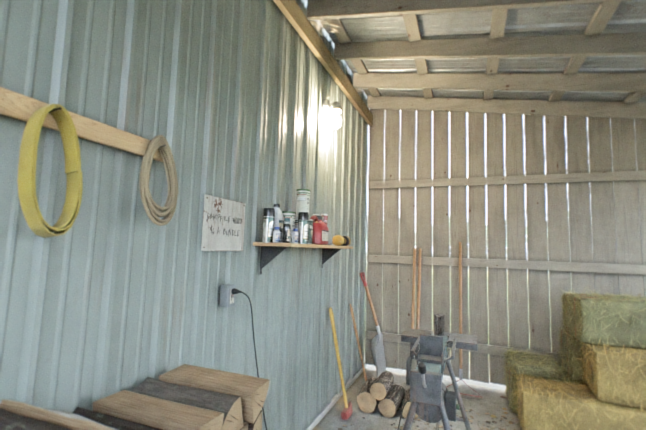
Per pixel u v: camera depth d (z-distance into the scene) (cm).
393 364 427.2
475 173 416.2
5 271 99.5
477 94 396.7
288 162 257.6
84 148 120.3
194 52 169.3
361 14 258.6
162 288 147.8
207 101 176.5
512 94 382.3
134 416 108.2
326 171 324.4
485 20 270.4
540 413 280.3
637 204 359.7
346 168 382.7
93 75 123.4
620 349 281.5
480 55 284.6
